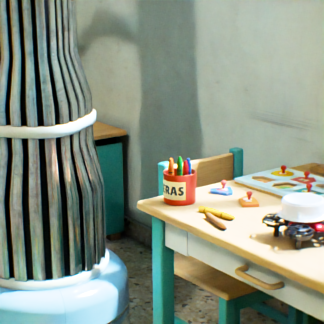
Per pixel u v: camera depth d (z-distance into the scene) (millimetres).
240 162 2080
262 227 1591
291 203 1484
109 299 1992
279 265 1404
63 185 1929
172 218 1676
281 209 1545
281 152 2201
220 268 1613
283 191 1782
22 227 1911
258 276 1511
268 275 1485
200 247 1662
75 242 1954
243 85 2292
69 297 1931
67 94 1899
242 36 2259
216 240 1552
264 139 2253
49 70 1882
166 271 1805
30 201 1892
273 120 2207
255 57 2227
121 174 2903
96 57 3000
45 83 1852
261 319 2288
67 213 1930
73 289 1956
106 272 2052
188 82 2521
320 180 1858
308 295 1399
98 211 2006
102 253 2055
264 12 2164
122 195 2928
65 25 1901
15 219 1910
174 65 2571
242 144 2342
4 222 1925
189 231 1629
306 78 2070
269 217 1517
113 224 2936
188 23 2468
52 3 1835
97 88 3035
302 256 1432
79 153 1947
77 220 1943
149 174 2817
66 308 1920
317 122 2063
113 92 2936
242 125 2327
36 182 1888
